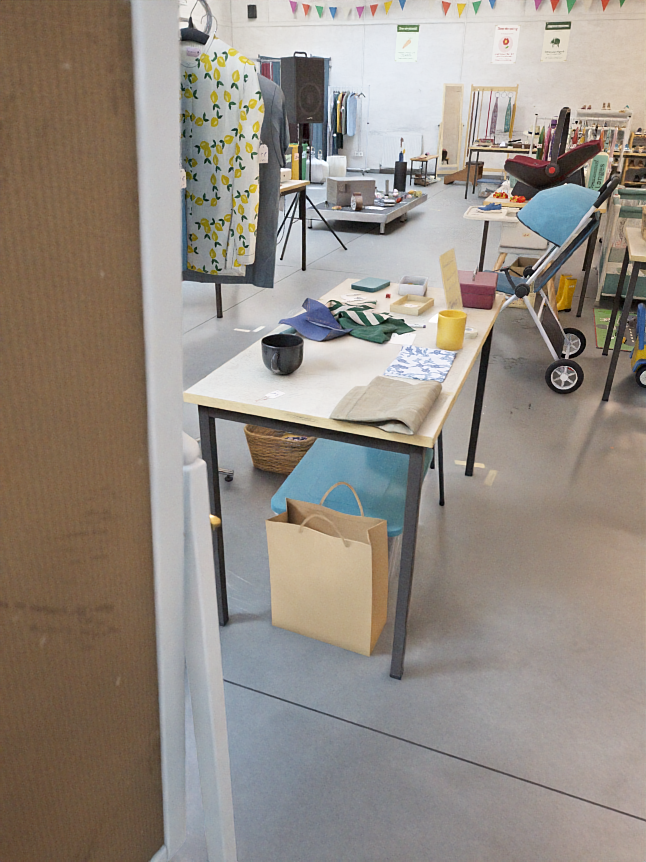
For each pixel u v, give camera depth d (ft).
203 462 2.327
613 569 7.030
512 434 9.834
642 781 4.840
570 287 15.312
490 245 22.575
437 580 6.826
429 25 38.917
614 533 7.617
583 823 4.552
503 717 5.324
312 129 39.833
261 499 8.147
